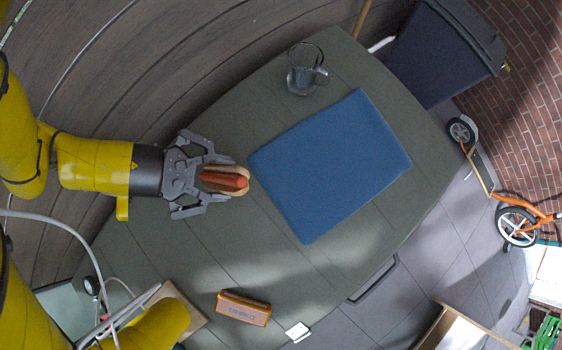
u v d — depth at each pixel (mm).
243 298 363
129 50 203
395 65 788
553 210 500
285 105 406
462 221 924
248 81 411
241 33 350
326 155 393
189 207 294
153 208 388
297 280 379
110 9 123
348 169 391
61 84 139
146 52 231
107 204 434
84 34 120
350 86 409
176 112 418
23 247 180
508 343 280
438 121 968
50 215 248
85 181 167
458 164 400
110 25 144
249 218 388
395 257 404
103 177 181
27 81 81
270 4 318
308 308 375
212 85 438
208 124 403
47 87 118
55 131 132
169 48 261
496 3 287
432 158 399
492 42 347
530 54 299
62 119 175
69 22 87
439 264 906
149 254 382
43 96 120
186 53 299
